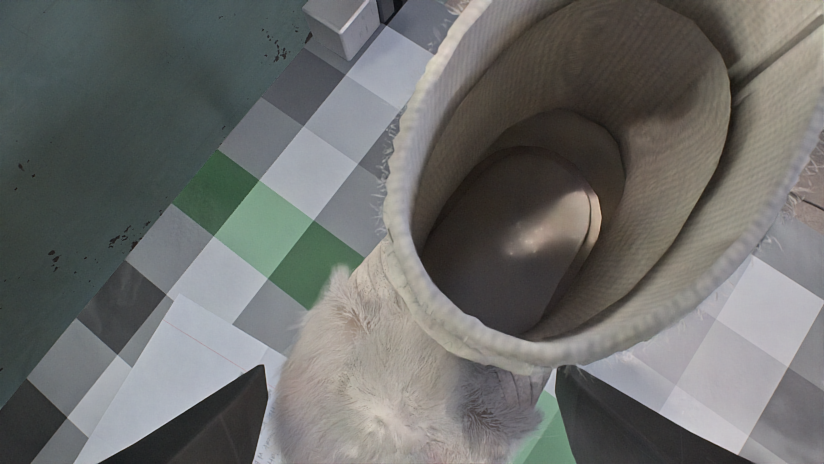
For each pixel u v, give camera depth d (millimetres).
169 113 683
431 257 145
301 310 323
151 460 80
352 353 105
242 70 759
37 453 312
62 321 751
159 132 688
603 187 139
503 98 86
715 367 300
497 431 110
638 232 79
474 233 145
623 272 74
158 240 339
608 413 94
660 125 84
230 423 99
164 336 324
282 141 351
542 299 140
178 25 606
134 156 675
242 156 350
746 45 53
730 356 301
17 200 560
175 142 729
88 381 321
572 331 53
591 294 82
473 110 75
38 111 518
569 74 90
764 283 309
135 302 331
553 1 58
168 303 329
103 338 326
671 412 296
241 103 807
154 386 317
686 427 294
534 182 146
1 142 503
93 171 630
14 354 704
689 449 79
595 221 143
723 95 63
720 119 64
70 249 677
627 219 91
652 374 301
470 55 51
